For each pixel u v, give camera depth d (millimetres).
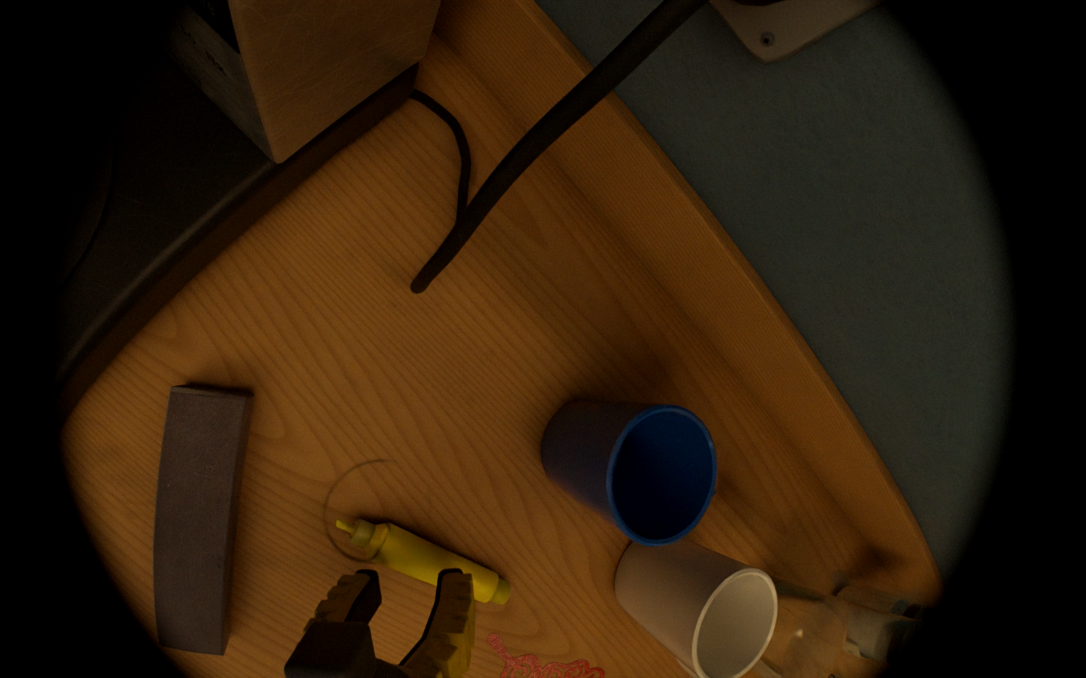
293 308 248
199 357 225
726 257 286
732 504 376
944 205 175
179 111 185
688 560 280
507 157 122
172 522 196
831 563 436
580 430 261
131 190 176
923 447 303
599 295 333
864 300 249
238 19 107
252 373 236
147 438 211
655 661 333
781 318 300
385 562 242
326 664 121
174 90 184
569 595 306
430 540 270
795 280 276
